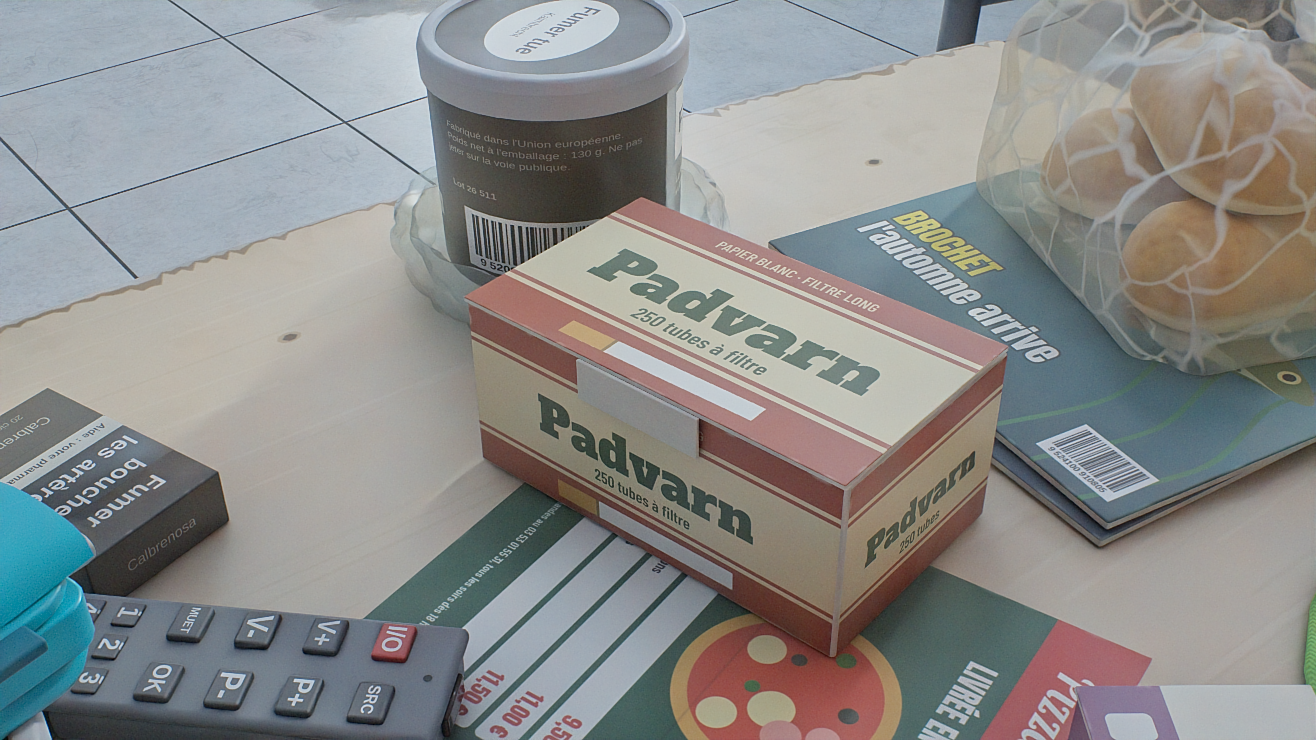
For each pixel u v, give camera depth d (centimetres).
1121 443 51.8
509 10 58.3
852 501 41.3
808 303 48.2
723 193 69.0
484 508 50.7
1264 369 55.4
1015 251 62.6
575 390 47.1
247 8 196.8
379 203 68.4
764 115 75.8
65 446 50.1
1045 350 56.5
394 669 41.9
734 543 45.3
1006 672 44.3
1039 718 42.9
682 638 45.6
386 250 64.9
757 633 45.7
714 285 49.2
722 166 71.2
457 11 58.2
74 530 30.6
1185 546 48.9
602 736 42.4
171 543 48.1
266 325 60.1
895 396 44.0
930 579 47.6
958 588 47.3
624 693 43.8
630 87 53.5
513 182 55.2
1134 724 38.6
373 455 53.1
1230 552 48.6
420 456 53.1
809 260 62.1
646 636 45.7
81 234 147.8
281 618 43.5
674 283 49.3
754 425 42.9
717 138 73.7
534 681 44.2
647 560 48.5
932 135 73.8
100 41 188.0
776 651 45.1
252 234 147.6
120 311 61.0
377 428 54.4
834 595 43.2
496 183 55.5
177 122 168.6
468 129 54.8
